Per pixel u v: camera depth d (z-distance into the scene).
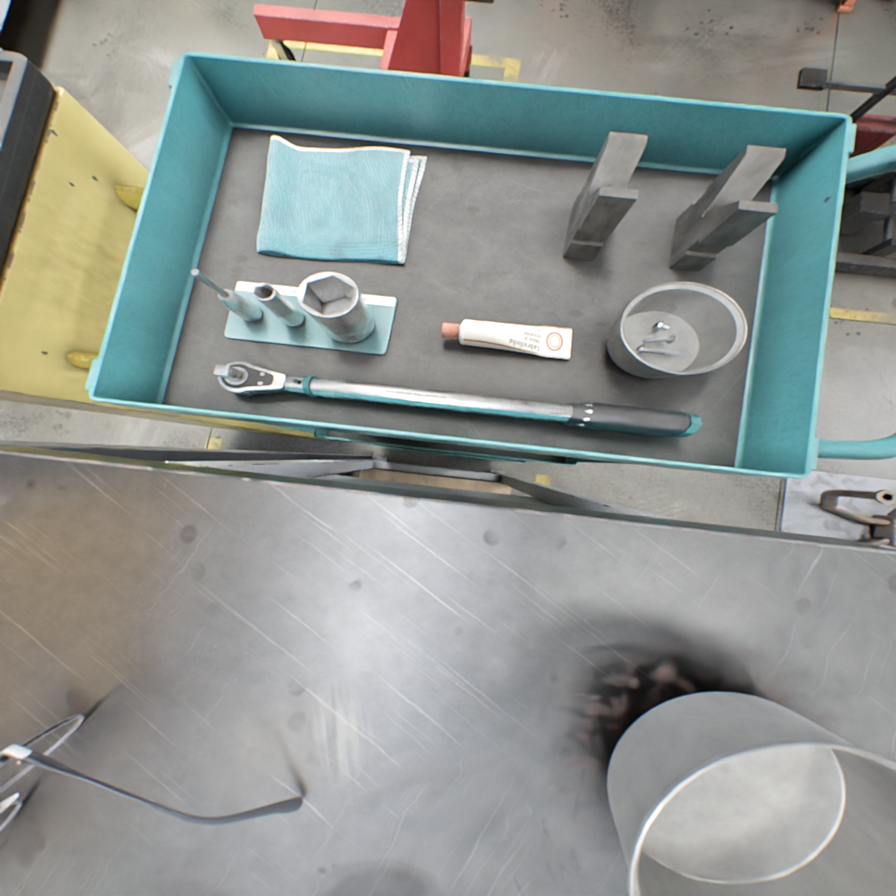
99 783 0.107
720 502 1.028
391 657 0.138
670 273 0.247
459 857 0.132
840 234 1.087
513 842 0.132
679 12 1.147
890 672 0.136
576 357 0.243
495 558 0.140
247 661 0.138
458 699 0.136
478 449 0.576
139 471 0.144
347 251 0.245
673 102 0.210
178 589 0.140
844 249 1.083
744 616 0.138
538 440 0.239
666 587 0.139
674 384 0.241
